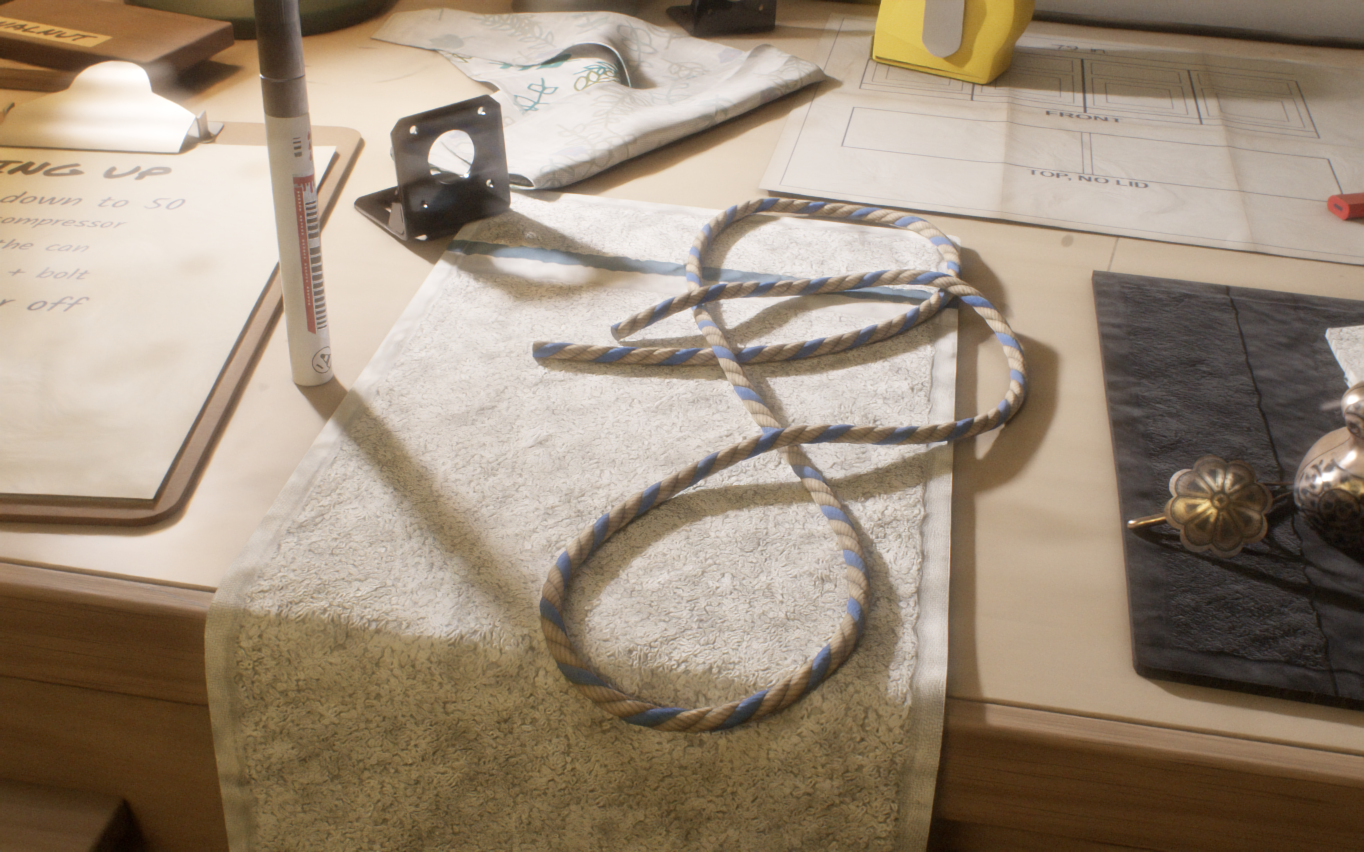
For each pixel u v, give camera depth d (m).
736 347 0.548
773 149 0.736
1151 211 0.691
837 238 0.644
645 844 0.433
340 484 0.476
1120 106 0.806
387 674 0.419
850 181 0.706
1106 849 0.443
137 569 0.443
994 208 0.684
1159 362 0.565
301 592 0.429
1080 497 0.495
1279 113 0.807
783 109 0.783
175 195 0.652
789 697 0.398
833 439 0.495
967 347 0.577
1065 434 0.527
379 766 0.434
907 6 0.822
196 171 0.674
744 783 0.415
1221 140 0.767
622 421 0.515
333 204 0.662
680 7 0.913
